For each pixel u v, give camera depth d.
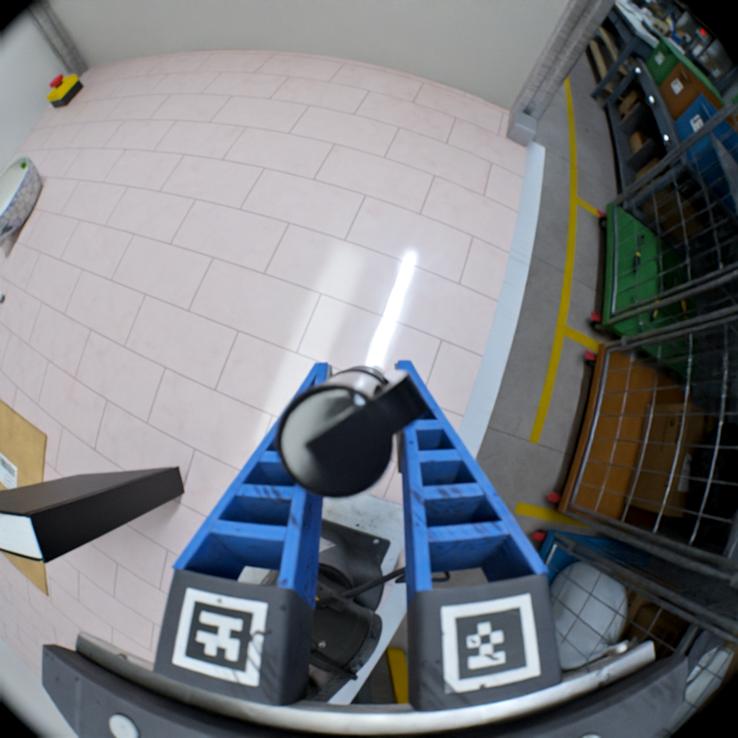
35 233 0.351
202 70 0.396
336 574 0.228
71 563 0.299
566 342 1.319
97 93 0.392
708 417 0.854
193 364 0.340
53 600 0.284
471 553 0.059
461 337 0.355
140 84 0.393
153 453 0.327
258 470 0.071
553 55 0.241
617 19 0.940
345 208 0.367
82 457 0.320
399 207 0.370
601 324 1.257
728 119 0.631
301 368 0.344
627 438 1.114
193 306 0.347
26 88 0.281
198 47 0.396
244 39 0.379
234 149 0.374
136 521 0.316
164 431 0.331
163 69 0.398
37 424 0.320
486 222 0.373
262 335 0.347
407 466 0.069
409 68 0.393
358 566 0.265
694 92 0.584
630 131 1.356
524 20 0.226
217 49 0.405
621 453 1.105
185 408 0.335
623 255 1.213
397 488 0.334
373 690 0.830
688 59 0.651
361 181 0.372
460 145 0.387
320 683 0.157
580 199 1.420
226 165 0.370
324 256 0.359
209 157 0.371
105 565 0.304
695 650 0.268
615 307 1.177
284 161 0.373
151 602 0.302
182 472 0.326
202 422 0.334
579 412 1.286
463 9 0.248
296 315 0.350
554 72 0.271
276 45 0.392
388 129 0.385
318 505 0.076
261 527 0.057
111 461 0.323
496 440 1.259
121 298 0.345
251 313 0.349
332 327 0.350
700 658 0.249
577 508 1.000
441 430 0.076
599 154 1.487
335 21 0.324
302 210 0.365
